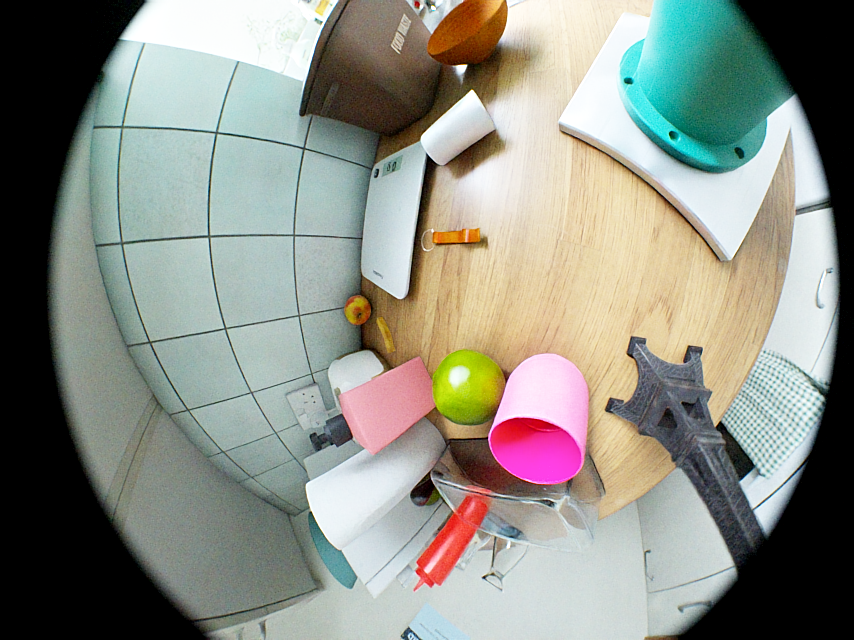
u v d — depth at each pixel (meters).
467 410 0.108
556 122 0.091
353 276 0.341
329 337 0.324
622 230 0.077
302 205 0.214
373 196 0.265
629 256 0.076
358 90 0.120
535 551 0.230
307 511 0.272
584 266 0.101
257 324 0.190
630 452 0.063
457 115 0.112
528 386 0.087
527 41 0.075
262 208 0.161
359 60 0.082
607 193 0.080
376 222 0.261
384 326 0.294
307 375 0.291
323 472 0.236
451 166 0.172
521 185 0.126
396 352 0.289
